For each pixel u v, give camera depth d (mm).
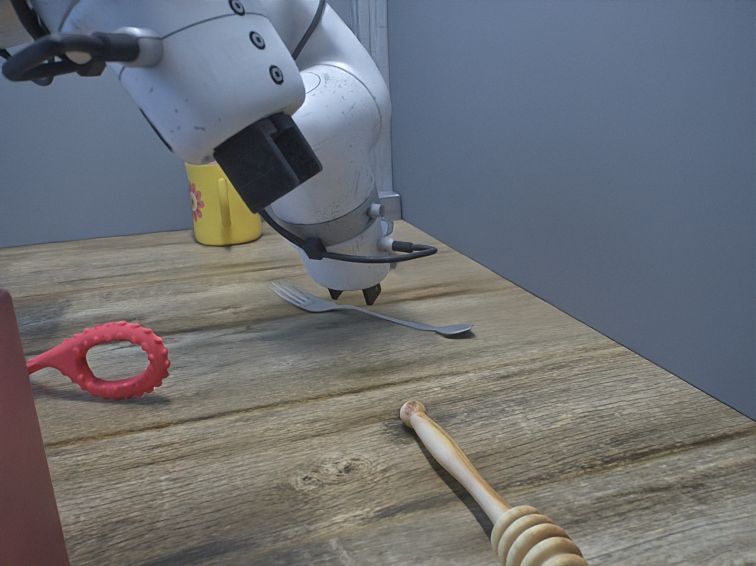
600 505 303
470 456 345
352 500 313
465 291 605
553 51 512
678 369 421
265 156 221
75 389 440
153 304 604
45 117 819
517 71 568
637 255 446
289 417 392
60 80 813
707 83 370
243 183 225
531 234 579
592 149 479
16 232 846
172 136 209
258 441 368
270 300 602
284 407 405
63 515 311
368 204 461
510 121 590
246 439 370
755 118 343
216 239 800
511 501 308
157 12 195
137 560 279
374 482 326
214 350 495
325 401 410
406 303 580
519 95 569
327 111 412
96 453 362
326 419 388
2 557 212
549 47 516
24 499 232
